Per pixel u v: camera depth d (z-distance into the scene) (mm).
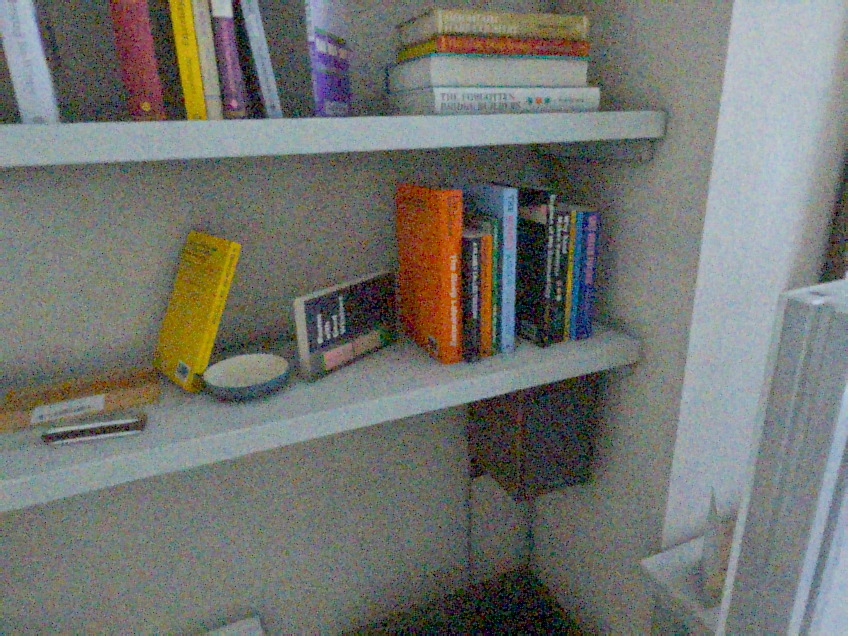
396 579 1148
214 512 943
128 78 549
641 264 837
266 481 966
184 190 785
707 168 708
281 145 566
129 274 788
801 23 694
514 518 1236
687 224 750
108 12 694
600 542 1037
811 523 336
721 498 920
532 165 1000
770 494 358
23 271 736
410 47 726
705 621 766
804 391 336
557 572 1194
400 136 612
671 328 803
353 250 910
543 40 709
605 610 1055
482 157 956
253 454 942
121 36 537
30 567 847
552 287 816
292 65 796
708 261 748
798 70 715
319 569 1063
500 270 789
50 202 726
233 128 543
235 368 757
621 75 816
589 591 1094
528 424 876
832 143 781
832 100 756
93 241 758
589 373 911
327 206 873
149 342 824
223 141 543
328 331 754
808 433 329
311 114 825
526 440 886
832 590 465
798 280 838
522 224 833
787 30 688
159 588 942
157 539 916
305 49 796
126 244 775
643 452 895
